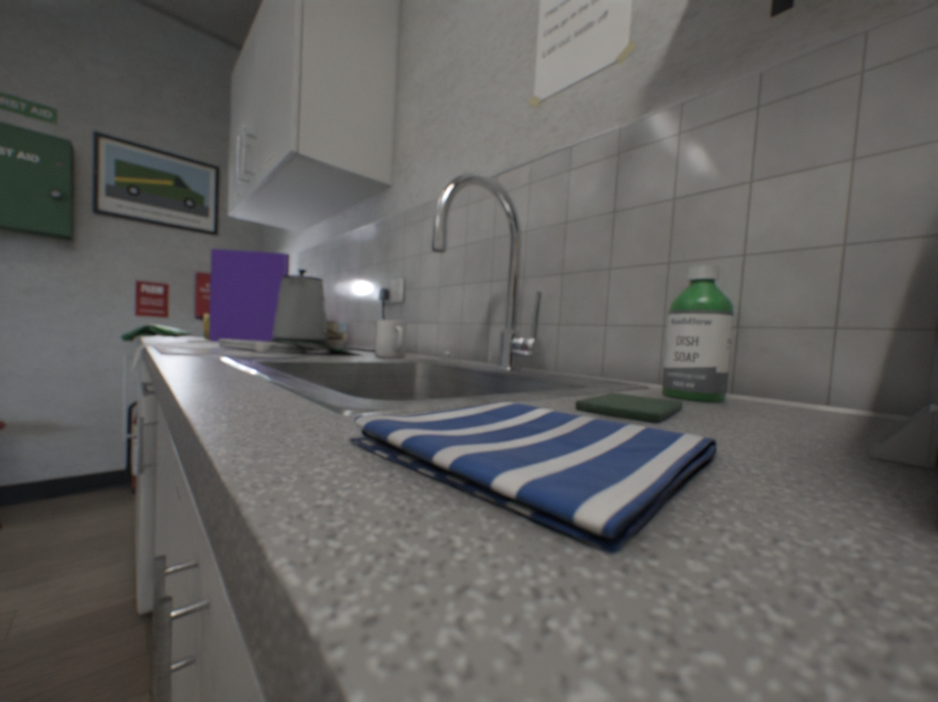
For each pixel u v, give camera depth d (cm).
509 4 88.6
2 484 190.2
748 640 8.5
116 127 207.3
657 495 14.8
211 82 233.0
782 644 8.4
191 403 29.8
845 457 24.8
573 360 73.9
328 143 112.5
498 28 91.2
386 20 121.4
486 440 20.6
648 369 63.2
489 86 93.2
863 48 45.0
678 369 49.2
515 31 87.1
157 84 216.9
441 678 7.1
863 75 45.0
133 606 129.1
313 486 15.4
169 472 83.6
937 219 40.7
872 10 45.0
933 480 21.0
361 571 10.1
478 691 6.9
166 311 226.9
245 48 150.1
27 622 119.8
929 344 41.1
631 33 66.8
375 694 6.7
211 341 124.9
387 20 121.6
